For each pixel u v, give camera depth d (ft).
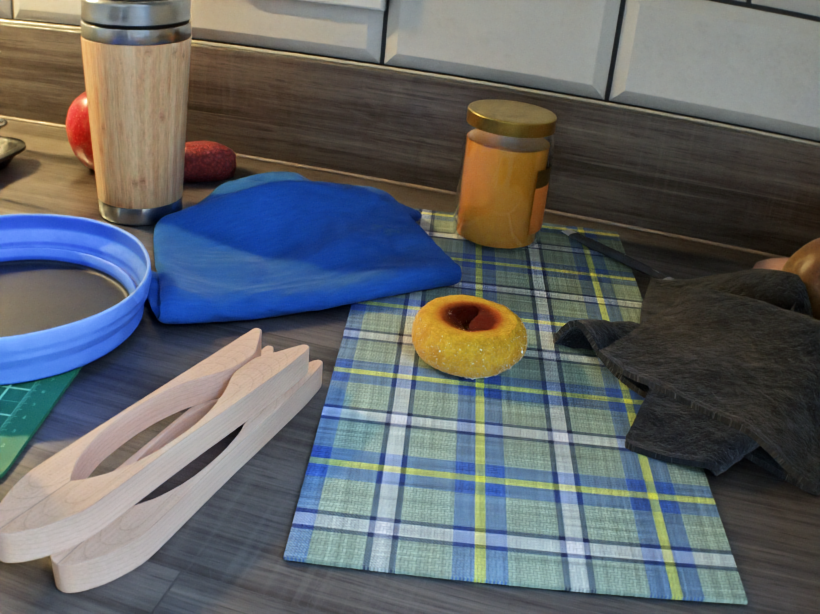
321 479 1.422
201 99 2.772
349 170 2.741
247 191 2.178
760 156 2.384
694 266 2.370
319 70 2.628
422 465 1.480
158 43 2.045
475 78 2.565
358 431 1.549
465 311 1.830
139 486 1.253
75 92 2.885
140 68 2.053
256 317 1.865
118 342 1.699
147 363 1.691
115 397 1.580
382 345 1.822
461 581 1.258
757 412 1.592
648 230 2.558
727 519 1.428
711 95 2.383
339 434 1.536
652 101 2.444
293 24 2.621
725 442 1.544
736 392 1.642
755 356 1.738
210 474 1.347
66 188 2.458
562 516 1.393
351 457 1.481
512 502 1.414
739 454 1.537
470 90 2.532
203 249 2.136
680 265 2.366
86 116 2.444
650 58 2.387
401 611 1.196
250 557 1.261
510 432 1.588
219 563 1.243
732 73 2.342
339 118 2.677
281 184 2.210
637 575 1.284
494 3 2.439
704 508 1.437
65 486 1.195
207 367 1.504
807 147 2.337
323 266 2.074
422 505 1.388
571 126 2.497
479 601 1.226
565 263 2.280
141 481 1.254
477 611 1.208
